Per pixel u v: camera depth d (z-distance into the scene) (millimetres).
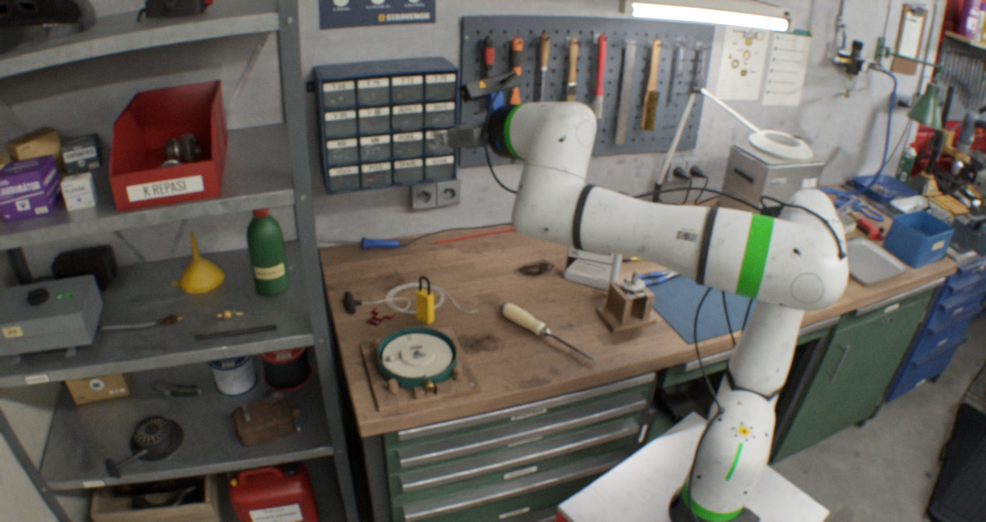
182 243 1544
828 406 1871
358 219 1685
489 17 1478
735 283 795
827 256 724
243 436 1434
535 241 1733
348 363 1256
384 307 1435
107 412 1514
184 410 1556
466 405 1171
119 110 1306
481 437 1267
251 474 1578
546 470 1442
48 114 1238
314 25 1370
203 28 901
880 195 2081
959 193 2136
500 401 1196
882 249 1728
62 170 1213
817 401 1809
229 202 1077
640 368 1290
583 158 932
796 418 1810
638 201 886
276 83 1415
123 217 1016
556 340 1342
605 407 1349
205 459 1412
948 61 2144
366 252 1656
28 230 956
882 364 1891
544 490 1490
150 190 1025
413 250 1671
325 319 1275
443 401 1168
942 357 2207
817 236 745
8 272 1354
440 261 1624
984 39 2027
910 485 1899
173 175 1028
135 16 1072
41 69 1177
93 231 1007
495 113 1037
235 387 1615
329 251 1655
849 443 2139
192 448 1439
